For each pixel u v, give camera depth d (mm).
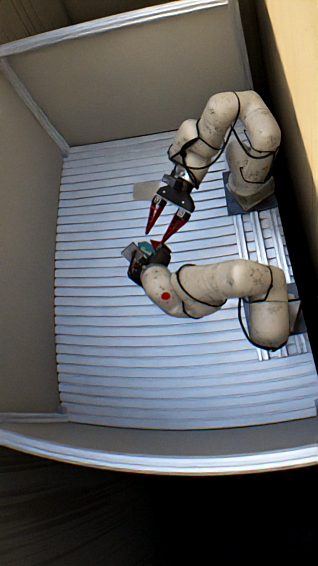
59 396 799
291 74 932
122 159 1514
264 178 1084
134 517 685
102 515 557
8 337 733
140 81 1381
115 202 1375
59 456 327
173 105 1504
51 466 565
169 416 803
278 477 1048
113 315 1052
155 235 1288
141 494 855
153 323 1042
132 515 687
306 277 1856
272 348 665
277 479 1039
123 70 1328
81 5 1962
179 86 1438
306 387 881
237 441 589
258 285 655
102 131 1533
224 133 1035
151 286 712
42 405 693
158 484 978
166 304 712
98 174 1464
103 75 1324
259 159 1013
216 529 789
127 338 1005
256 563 616
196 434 701
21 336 794
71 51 1219
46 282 1070
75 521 430
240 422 799
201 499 933
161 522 788
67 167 1488
